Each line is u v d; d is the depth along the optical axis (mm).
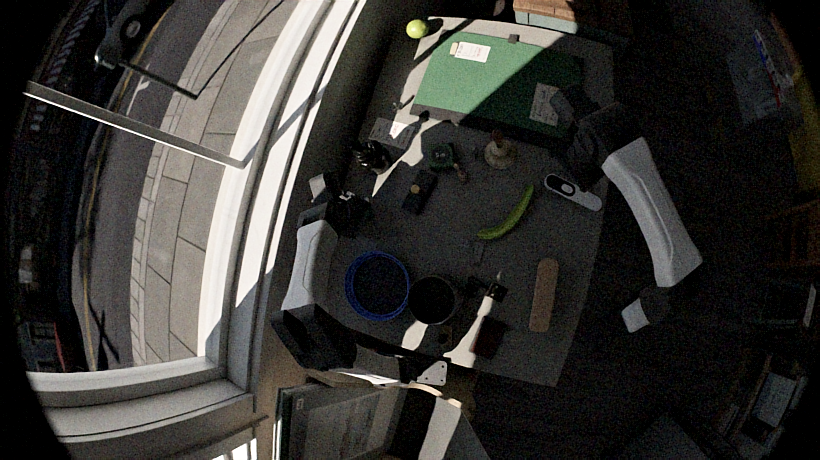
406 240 860
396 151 893
